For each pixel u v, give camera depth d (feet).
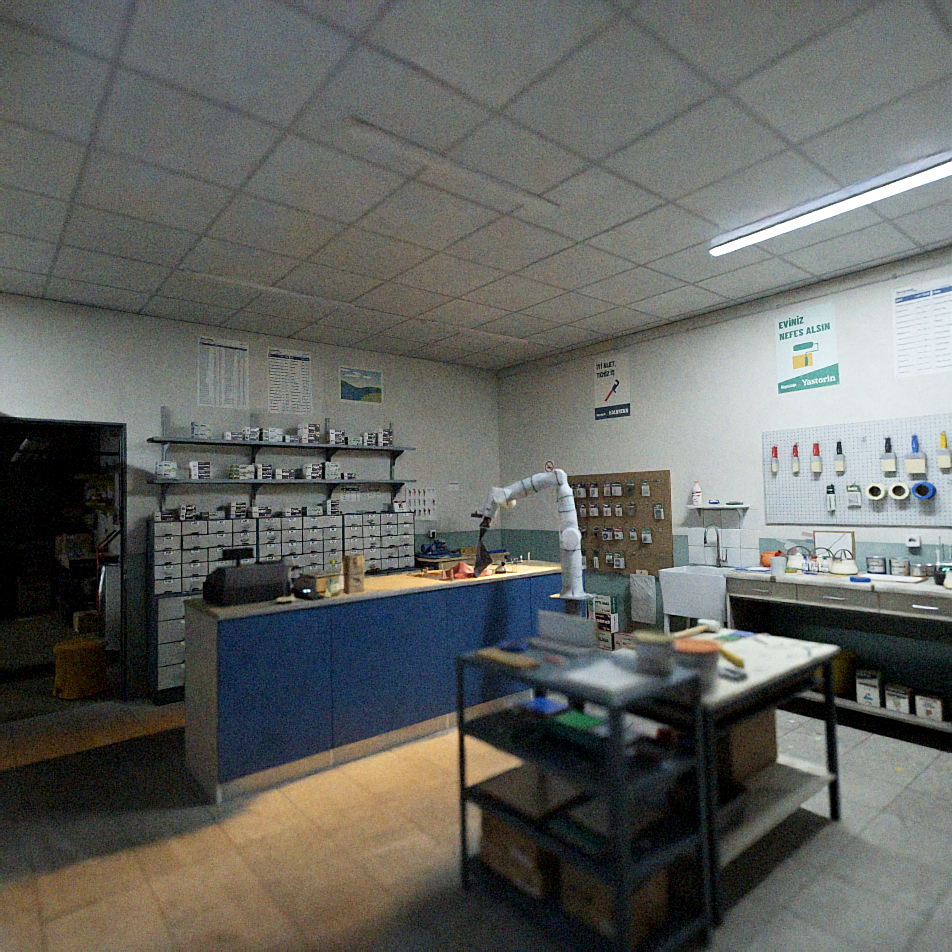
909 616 11.326
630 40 6.620
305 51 6.664
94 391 14.845
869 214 10.938
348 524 18.213
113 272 12.781
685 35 6.573
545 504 21.251
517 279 13.670
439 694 12.412
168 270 12.724
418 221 10.725
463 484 22.008
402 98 7.459
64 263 12.273
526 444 22.006
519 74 7.091
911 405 12.963
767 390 15.297
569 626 7.821
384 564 18.941
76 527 30.543
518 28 6.407
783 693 8.313
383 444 19.166
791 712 13.116
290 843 8.524
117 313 15.234
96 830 9.031
